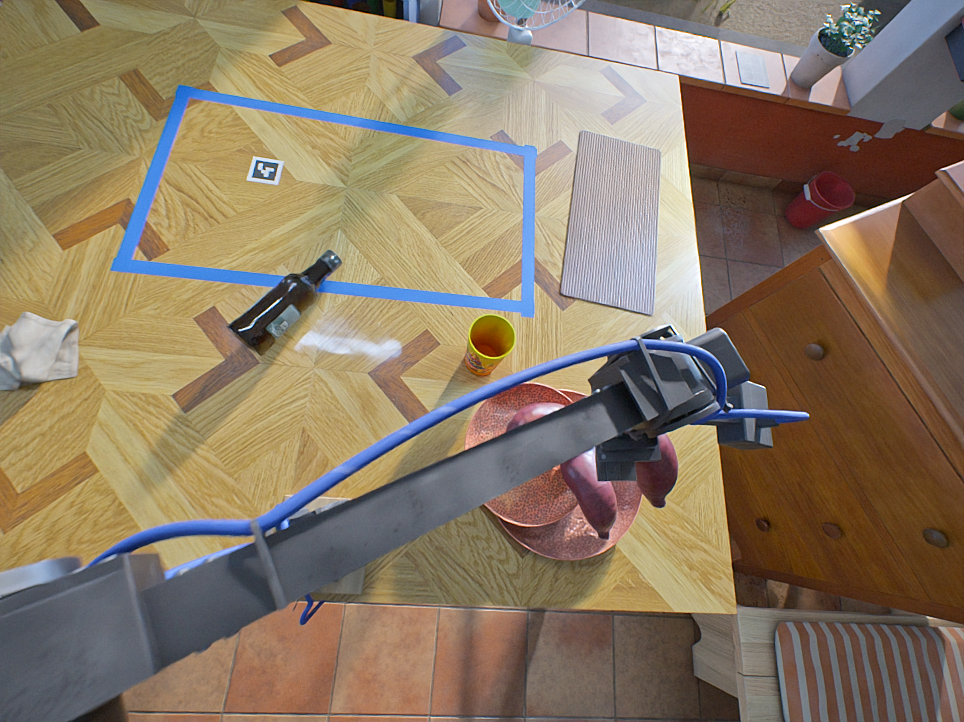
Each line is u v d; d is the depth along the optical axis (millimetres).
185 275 781
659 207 992
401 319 818
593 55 1679
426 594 687
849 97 1833
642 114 1071
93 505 656
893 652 1171
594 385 337
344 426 745
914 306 893
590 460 717
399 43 1021
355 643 1417
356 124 934
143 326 744
